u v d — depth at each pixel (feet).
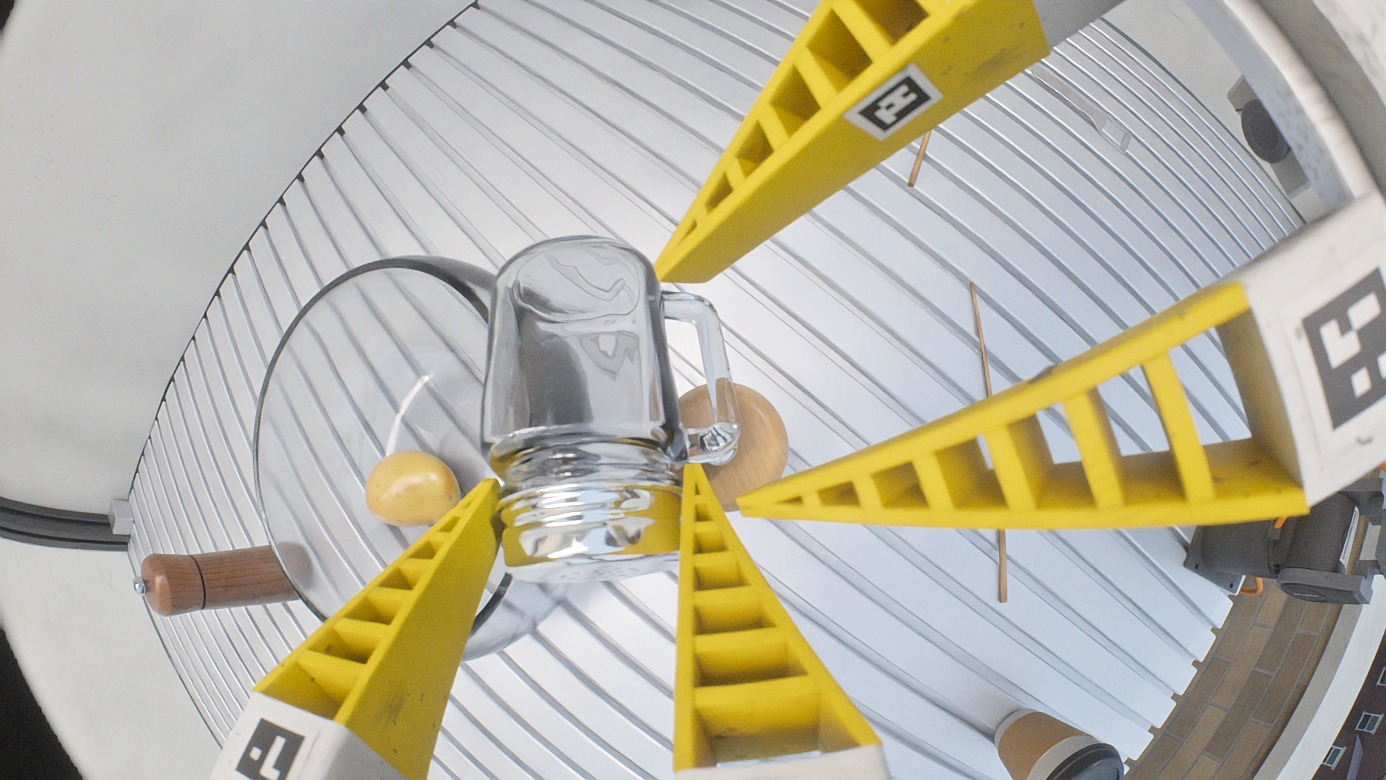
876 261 1.200
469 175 1.331
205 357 1.158
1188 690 2.185
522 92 1.363
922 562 1.031
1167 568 0.941
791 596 1.021
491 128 1.329
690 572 0.274
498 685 0.920
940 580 1.017
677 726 0.169
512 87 1.372
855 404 1.095
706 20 1.421
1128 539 0.986
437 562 0.279
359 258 1.229
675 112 1.315
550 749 0.883
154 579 0.455
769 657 0.221
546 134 1.357
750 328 1.146
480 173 1.287
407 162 1.361
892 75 0.197
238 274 1.242
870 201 1.231
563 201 1.292
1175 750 1.832
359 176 1.314
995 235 1.199
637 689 0.927
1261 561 0.695
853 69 0.254
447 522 0.330
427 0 1.356
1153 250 1.186
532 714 0.901
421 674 0.216
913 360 1.158
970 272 1.173
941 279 1.169
